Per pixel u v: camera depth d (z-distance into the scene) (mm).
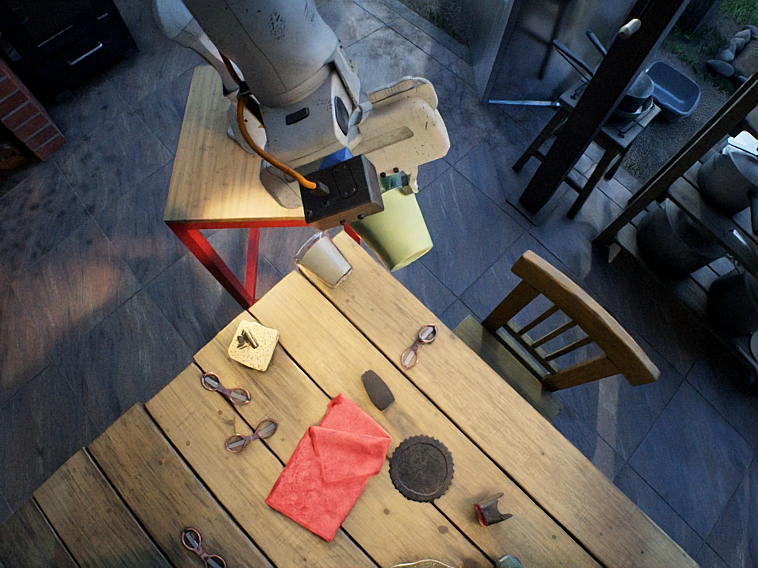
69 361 1512
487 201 1838
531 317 1662
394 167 433
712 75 2254
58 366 1504
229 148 949
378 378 778
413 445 753
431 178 1866
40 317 1564
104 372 1506
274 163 323
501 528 710
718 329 1564
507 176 1891
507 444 761
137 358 1532
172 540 674
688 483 1457
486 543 701
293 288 848
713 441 1515
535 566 689
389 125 388
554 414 1095
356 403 776
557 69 1852
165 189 1789
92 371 1505
